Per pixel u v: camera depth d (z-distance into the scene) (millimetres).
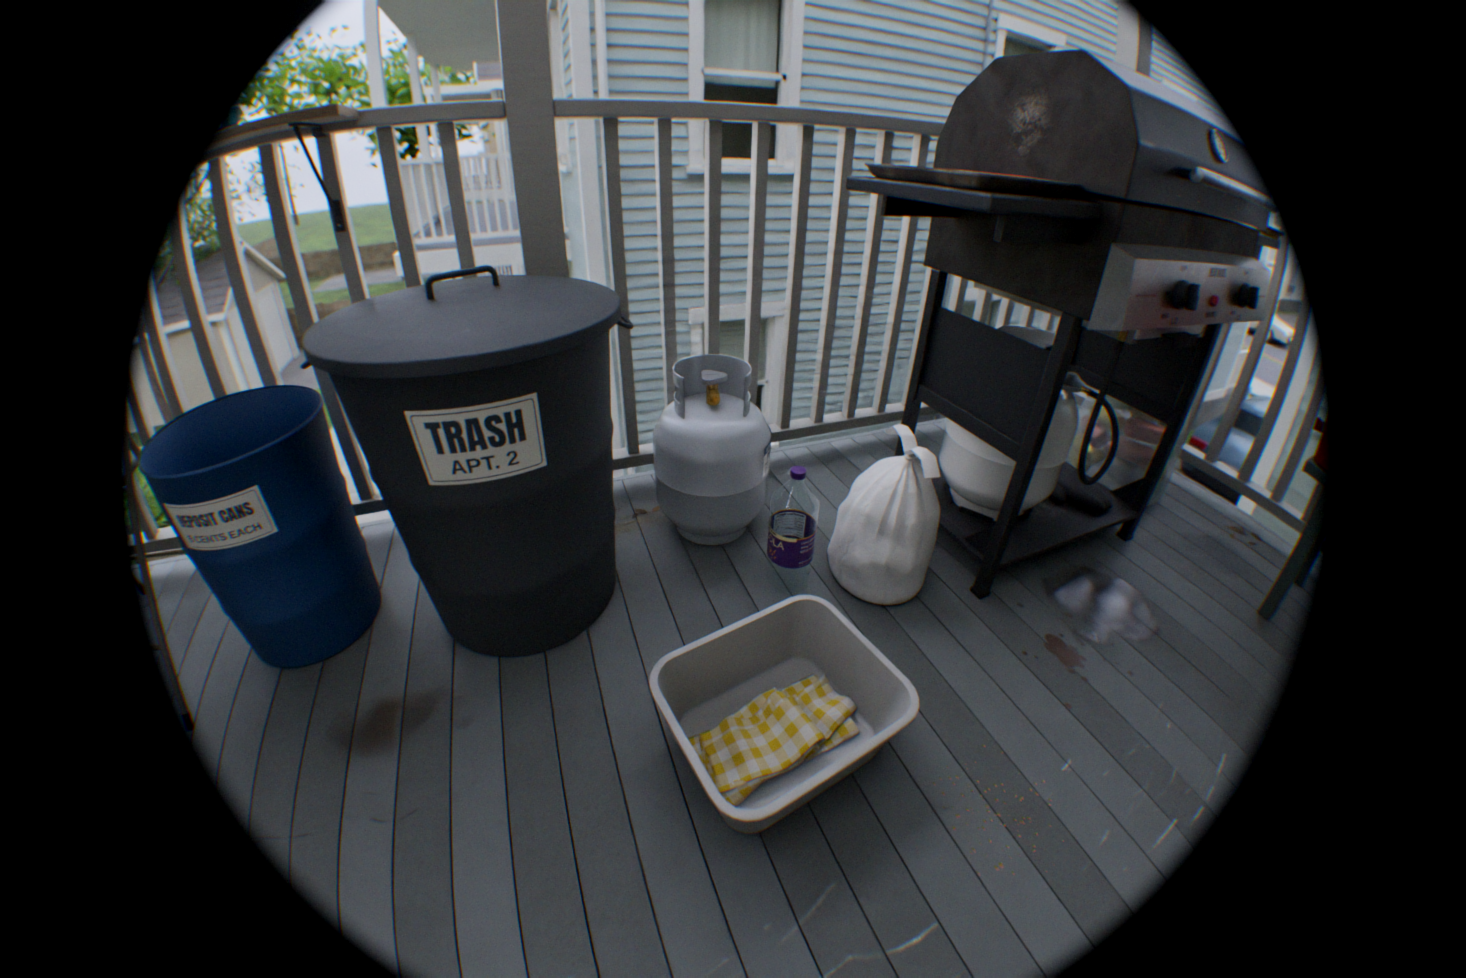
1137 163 720
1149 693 988
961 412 1207
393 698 966
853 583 1222
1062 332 918
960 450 1285
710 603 1216
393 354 685
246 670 979
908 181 898
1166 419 1264
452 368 691
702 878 730
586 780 856
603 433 989
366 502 1312
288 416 1053
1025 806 812
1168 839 723
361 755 858
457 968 593
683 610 1195
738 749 877
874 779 866
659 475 1308
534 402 800
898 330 1684
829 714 939
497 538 890
